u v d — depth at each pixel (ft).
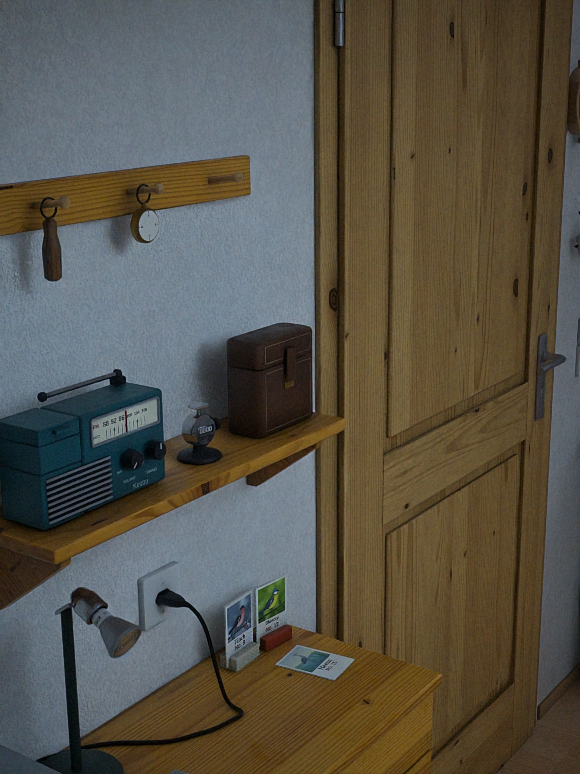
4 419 4.676
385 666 6.200
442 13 7.168
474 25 7.516
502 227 8.283
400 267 7.216
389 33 6.768
